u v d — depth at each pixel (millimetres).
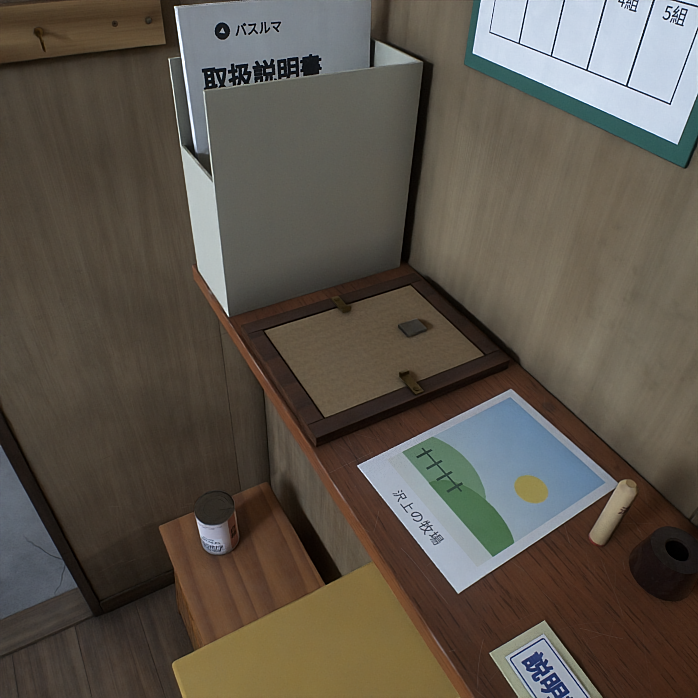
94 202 910
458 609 364
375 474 437
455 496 425
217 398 1302
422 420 479
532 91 425
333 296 599
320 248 572
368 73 485
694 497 410
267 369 507
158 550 1527
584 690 328
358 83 486
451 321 559
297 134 487
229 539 1220
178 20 460
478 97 479
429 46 512
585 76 382
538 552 395
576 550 397
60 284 962
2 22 701
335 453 451
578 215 427
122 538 1426
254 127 464
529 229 475
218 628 1126
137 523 1420
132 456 1278
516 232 489
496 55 444
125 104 848
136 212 955
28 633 1515
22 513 1783
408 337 540
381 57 551
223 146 461
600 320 439
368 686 814
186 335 1156
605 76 369
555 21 389
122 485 1316
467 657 342
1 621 1533
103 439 1208
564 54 391
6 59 726
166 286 1067
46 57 747
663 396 409
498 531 405
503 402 497
